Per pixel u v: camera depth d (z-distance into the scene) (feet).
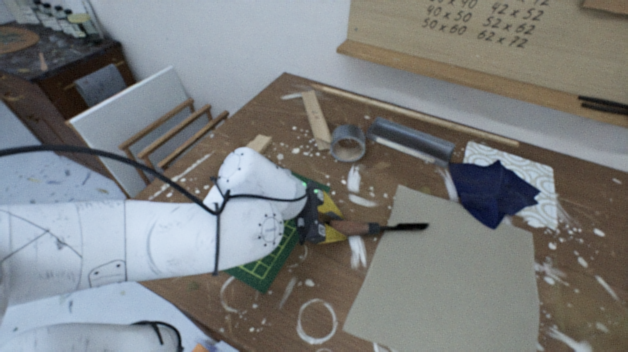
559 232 2.167
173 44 4.230
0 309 0.560
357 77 3.264
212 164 2.478
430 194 2.364
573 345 1.643
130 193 4.419
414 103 3.170
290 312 1.692
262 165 1.322
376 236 2.070
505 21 2.283
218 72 4.209
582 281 1.912
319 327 1.644
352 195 2.317
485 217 2.197
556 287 1.875
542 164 2.682
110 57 4.718
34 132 5.735
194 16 3.706
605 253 2.065
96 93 4.503
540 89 2.425
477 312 1.739
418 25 2.576
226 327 1.621
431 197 2.334
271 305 1.713
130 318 4.207
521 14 2.211
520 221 2.222
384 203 2.278
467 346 1.605
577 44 2.185
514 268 1.948
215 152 2.580
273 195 1.383
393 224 2.143
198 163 2.477
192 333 4.113
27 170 6.024
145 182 4.347
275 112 3.037
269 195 1.370
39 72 3.951
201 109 4.417
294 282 1.814
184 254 0.909
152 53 4.583
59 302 4.308
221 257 0.975
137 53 4.754
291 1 3.007
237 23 3.488
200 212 0.954
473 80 2.476
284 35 3.314
